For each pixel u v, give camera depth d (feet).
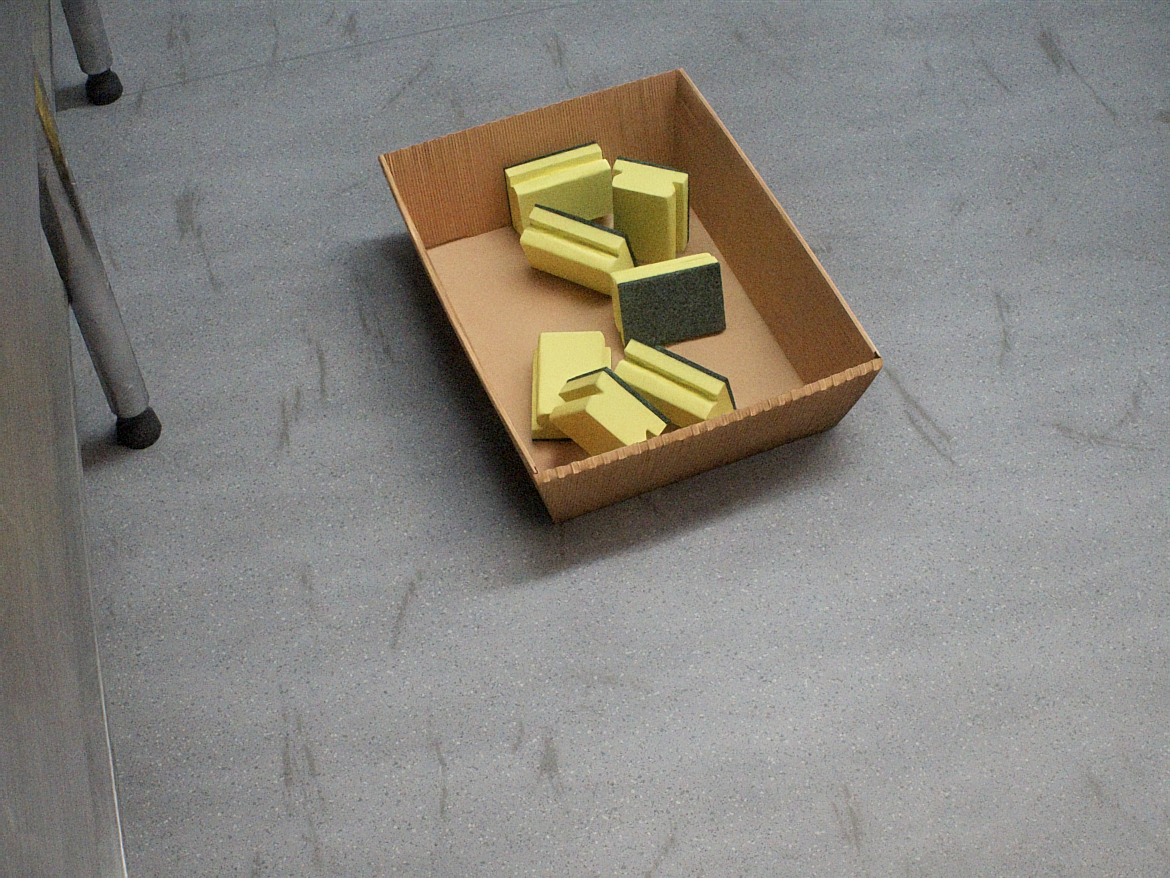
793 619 4.793
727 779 4.505
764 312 5.429
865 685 4.658
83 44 5.972
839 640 4.746
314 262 5.670
